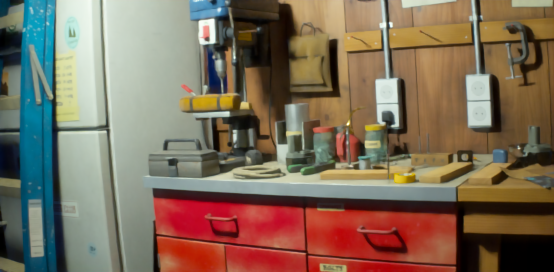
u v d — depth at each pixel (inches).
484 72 82.40
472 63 83.18
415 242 63.88
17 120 92.86
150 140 91.76
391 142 90.78
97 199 83.74
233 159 87.13
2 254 113.08
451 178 65.37
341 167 77.62
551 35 75.92
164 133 94.46
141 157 90.02
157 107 93.20
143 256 89.62
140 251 89.12
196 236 79.75
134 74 89.01
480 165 72.93
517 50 79.51
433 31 84.93
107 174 84.07
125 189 87.00
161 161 84.72
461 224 62.74
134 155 88.77
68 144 86.12
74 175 86.01
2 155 96.25
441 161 74.95
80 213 86.11
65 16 84.41
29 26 80.29
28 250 77.52
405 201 64.16
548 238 79.01
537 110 78.74
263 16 91.53
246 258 75.78
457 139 85.33
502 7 80.02
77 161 85.34
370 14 90.70
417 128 88.42
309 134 85.84
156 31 93.10
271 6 93.48
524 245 79.31
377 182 66.59
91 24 81.79
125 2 87.33
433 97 86.73
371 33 90.00
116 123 85.79
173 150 82.24
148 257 90.53
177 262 82.02
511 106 80.70
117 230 86.14
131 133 88.34
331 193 67.65
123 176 86.74
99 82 83.07
